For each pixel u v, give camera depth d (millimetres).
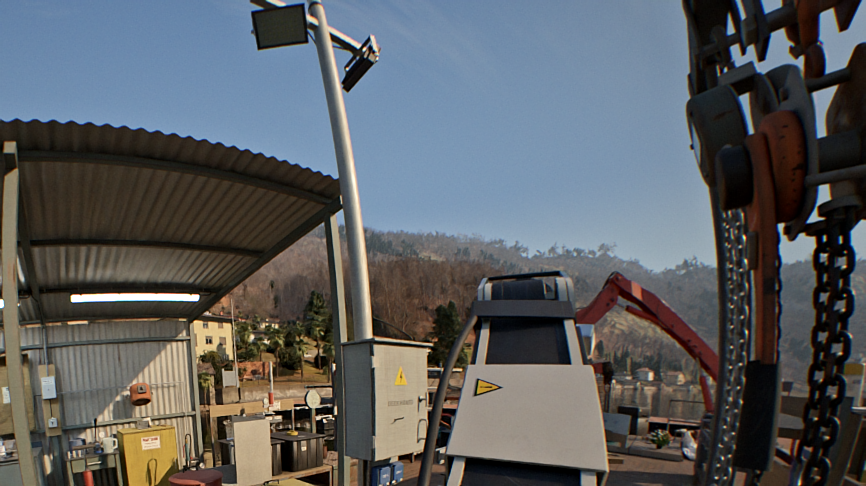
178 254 2486
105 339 3770
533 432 123
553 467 110
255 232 2261
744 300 215
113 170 1409
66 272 2476
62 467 3822
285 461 4295
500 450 127
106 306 3451
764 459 130
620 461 4037
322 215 1878
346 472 2143
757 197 97
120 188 1563
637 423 5534
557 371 136
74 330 3648
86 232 1948
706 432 2328
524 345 165
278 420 4290
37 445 3586
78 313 3518
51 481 3784
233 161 1447
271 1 1036
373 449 1399
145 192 1634
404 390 1429
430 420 148
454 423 151
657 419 8697
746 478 1616
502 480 120
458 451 138
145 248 2316
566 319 157
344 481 2147
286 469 4300
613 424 229
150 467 3704
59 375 3653
